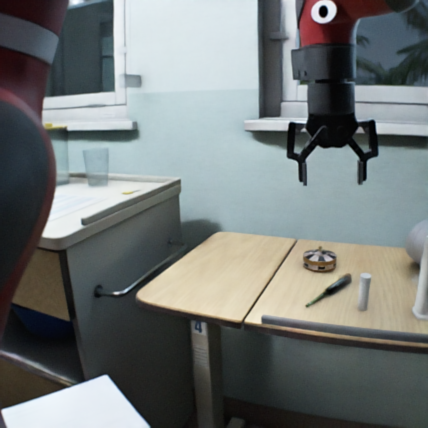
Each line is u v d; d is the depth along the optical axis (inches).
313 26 21.55
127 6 43.11
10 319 37.44
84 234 27.04
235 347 46.49
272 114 41.63
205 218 44.51
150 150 45.43
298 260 32.90
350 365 41.59
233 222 43.37
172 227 40.45
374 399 41.29
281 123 38.26
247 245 36.67
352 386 41.98
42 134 9.50
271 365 45.21
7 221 7.37
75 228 26.60
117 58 47.18
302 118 40.15
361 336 21.25
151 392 36.88
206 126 42.39
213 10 39.66
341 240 39.47
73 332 34.75
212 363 34.02
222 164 42.55
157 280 29.41
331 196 39.03
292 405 45.33
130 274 33.35
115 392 18.50
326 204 39.36
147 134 45.19
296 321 22.62
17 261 8.02
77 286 26.78
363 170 24.30
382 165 36.69
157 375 38.07
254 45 38.90
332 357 42.19
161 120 44.20
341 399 42.79
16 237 7.75
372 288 27.21
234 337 46.25
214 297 26.78
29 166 8.20
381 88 37.26
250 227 42.77
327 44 21.55
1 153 7.42
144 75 43.93
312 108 23.31
